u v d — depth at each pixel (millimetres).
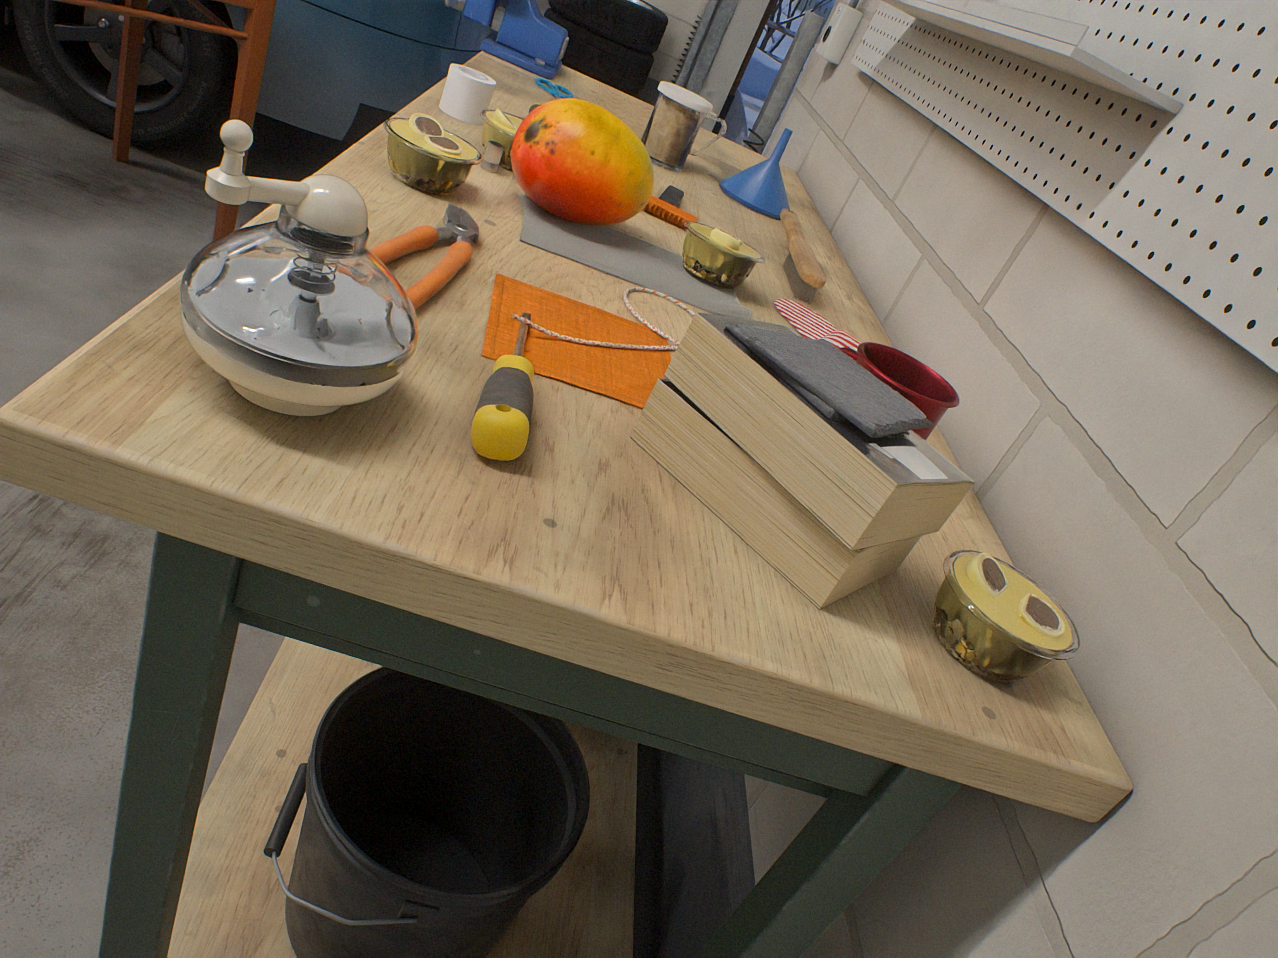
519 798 967
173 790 590
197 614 506
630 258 895
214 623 509
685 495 567
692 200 1212
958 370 879
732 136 5664
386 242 657
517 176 867
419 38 2660
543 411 579
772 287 1028
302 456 444
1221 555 510
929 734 484
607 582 463
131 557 1493
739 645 465
